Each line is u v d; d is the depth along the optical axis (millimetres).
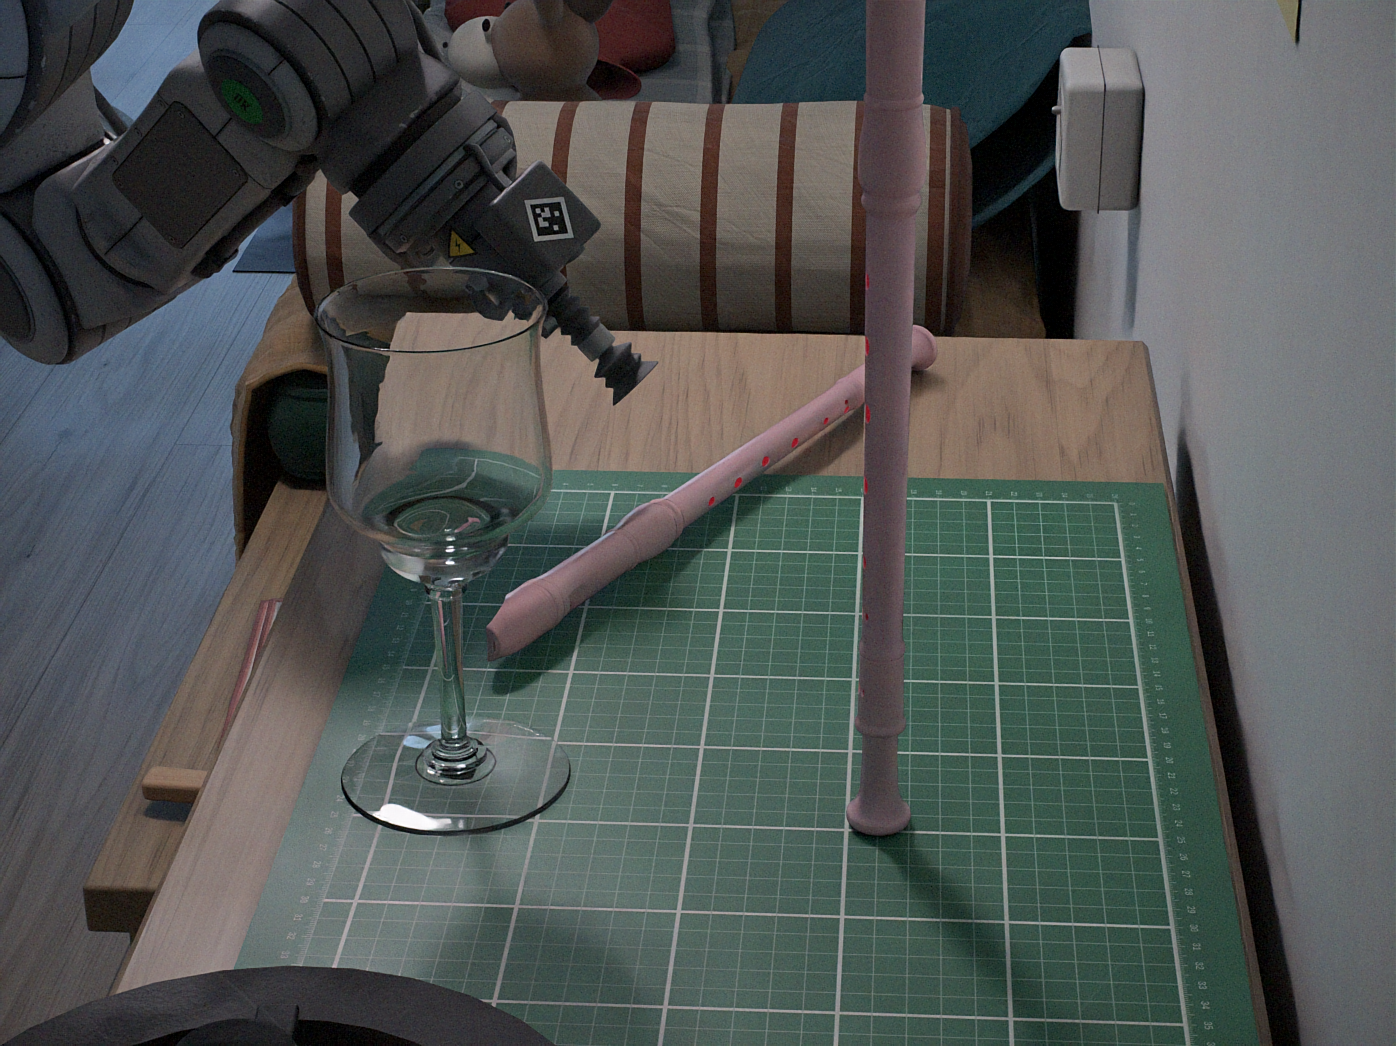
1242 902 894
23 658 2724
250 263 3663
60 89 766
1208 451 1181
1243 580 1051
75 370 3356
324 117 1095
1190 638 1048
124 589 2851
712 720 991
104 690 2667
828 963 859
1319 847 850
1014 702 1001
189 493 3051
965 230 1907
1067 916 881
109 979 2250
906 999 843
